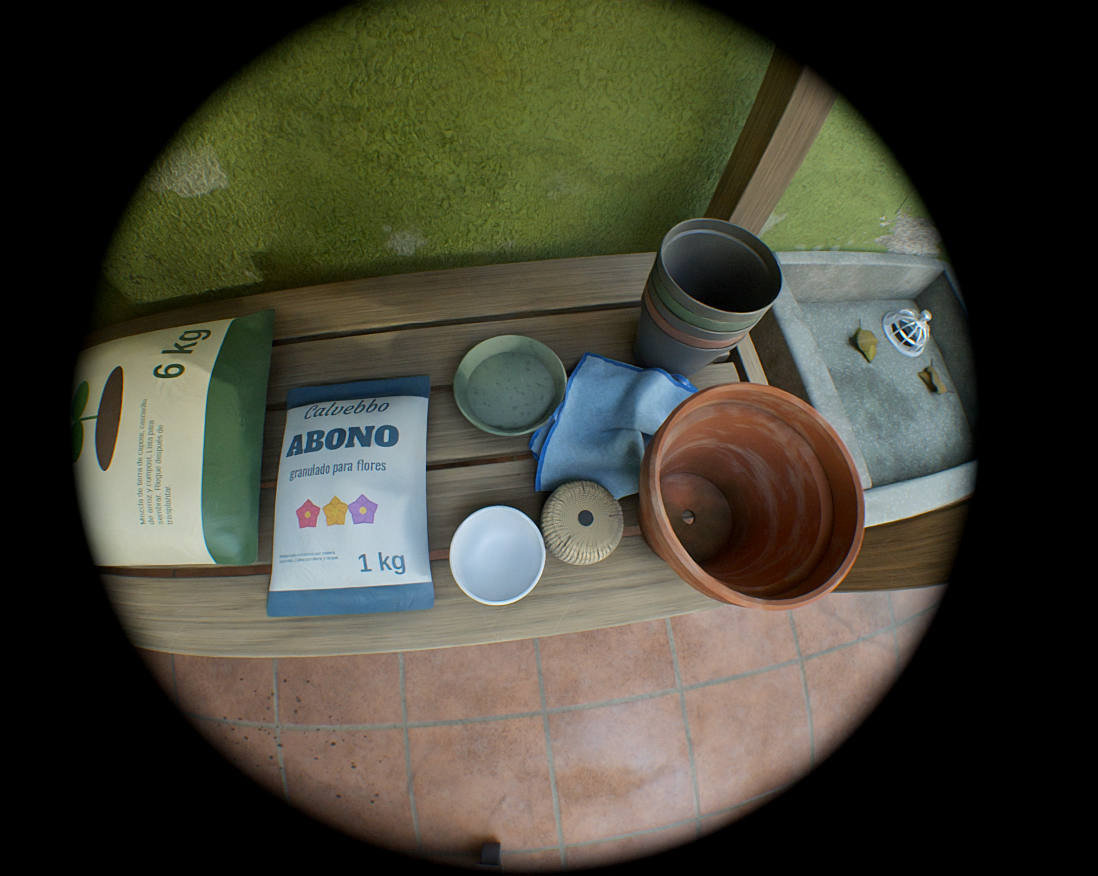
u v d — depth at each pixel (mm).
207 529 349
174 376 374
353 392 447
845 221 581
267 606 360
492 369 472
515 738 510
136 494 330
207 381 390
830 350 685
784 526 330
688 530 400
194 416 372
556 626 374
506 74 361
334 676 537
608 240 593
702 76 371
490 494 421
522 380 466
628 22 318
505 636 370
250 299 523
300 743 498
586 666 547
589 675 542
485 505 417
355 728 511
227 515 364
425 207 500
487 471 431
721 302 422
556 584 388
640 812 468
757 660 544
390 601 365
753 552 346
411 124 396
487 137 423
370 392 446
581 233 574
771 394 301
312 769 484
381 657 549
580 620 376
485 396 458
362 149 414
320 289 527
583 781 487
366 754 497
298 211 473
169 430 357
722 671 540
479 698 530
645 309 392
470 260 599
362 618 375
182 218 441
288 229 496
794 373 553
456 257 590
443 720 518
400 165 440
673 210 548
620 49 344
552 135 429
